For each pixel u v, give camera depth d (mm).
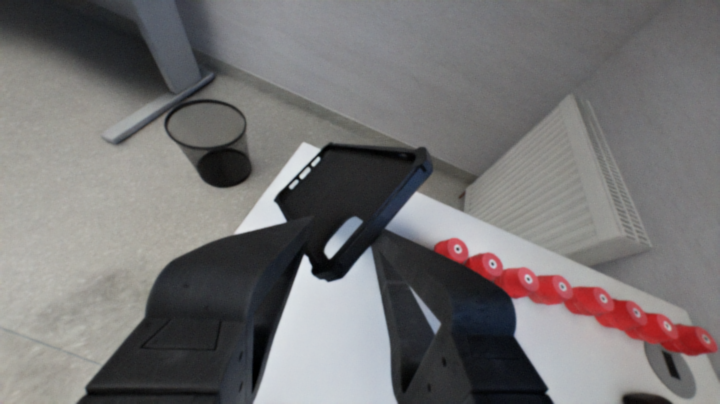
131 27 1367
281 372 226
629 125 666
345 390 232
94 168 966
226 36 1228
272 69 1294
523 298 339
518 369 55
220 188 1062
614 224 497
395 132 1364
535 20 822
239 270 54
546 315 334
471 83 1039
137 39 1398
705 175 474
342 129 1456
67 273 777
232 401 51
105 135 1008
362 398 232
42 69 1136
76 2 1353
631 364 330
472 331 61
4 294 716
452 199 1403
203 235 943
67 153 969
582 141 667
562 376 295
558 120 803
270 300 87
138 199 949
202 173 972
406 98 1184
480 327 61
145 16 947
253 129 1282
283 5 1031
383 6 924
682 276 445
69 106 1075
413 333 89
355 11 965
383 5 921
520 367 55
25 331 689
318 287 274
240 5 1088
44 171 914
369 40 1032
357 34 1029
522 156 923
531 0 788
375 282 294
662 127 584
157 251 874
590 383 300
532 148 883
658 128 591
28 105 1029
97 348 708
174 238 911
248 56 1279
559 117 809
